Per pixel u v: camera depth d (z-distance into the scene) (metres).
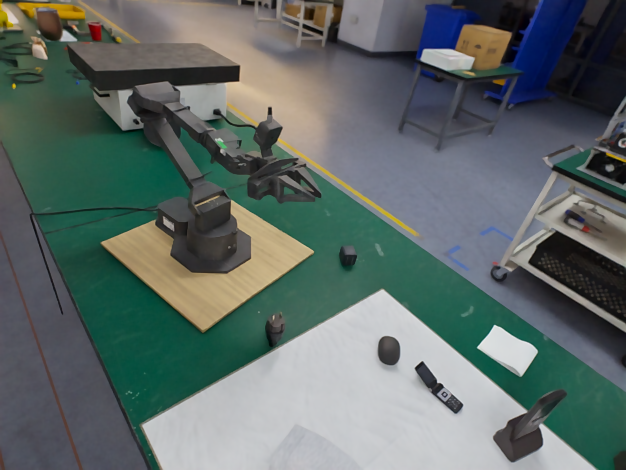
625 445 0.781
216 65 1.622
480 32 3.760
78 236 1.020
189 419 0.689
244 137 1.664
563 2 5.428
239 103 4.239
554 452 0.746
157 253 1.000
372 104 4.940
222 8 8.944
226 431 0.683
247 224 1.158
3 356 1.563
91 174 1.260
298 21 8.408
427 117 4.863
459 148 4.181
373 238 1.218
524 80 5.989
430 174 3.547
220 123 1.743
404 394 0.795
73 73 1.948
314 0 6.552
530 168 4.038
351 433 0.714
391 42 7.348
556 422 0.799
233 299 0.916
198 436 0.669
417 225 2.822
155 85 0.931
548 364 0.919
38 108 1.581
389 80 6.042
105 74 1.371
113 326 0.818
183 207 1.084
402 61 7.331
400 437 0.722
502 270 2.387
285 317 0.910
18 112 1.526
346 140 3.877
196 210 0.935
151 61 1.529
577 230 2.089
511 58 8.669
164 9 7.792
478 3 8.398
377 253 1.159
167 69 1.497
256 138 0.752
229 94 4.419
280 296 0.960
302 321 0.908
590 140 5.152
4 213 2.241
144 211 1.148
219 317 0.867
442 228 2.842
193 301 0.892
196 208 0.934
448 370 0.860
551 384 0.874
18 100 1.612
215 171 1.397
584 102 6.627
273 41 6.988
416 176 3.468
